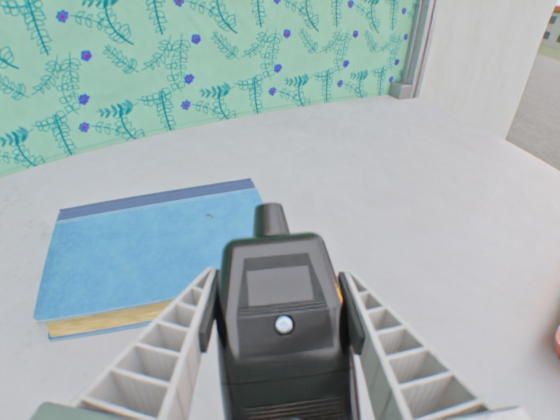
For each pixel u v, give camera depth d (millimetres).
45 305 209
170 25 427
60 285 226
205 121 553
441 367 66
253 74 550
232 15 467
